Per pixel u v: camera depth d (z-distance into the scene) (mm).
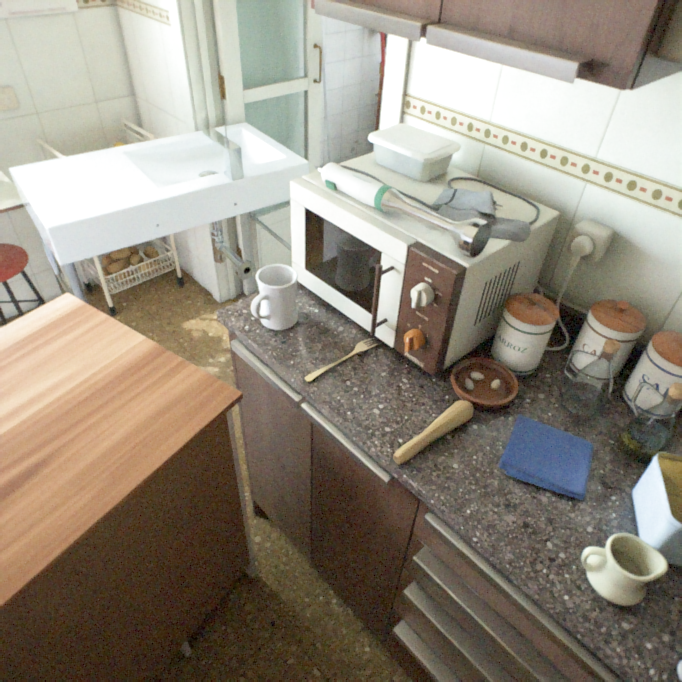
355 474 1088
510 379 1053
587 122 1003
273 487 1528
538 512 857
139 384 1122
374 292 1013
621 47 621
